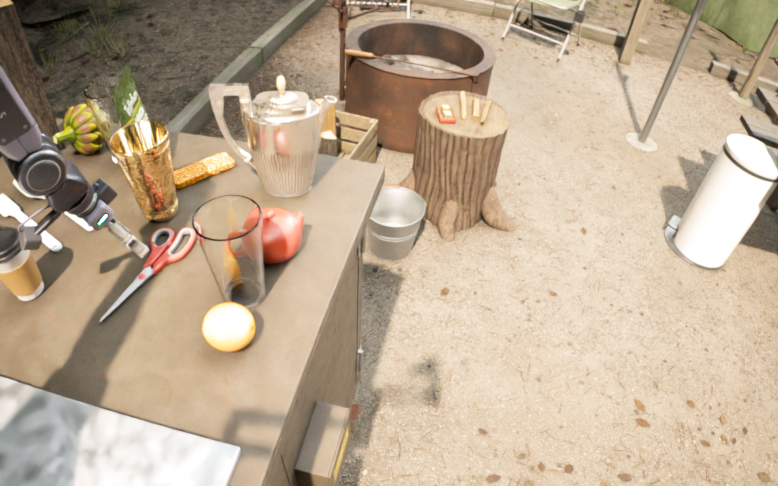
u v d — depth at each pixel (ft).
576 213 8.208
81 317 2.195
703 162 9.994
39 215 2.577
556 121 10.098
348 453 5.242
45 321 2.153
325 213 2.812
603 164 9.291
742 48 15.678
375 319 6.367
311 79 10.075
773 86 13.323
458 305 6.666
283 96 2.434
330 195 2.914
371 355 6.030
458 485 5.165
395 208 7.123
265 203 2.813
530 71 11.536
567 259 7.478
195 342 2.194
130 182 2.382
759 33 15.564
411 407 5.666
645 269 7.574
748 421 6.043
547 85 11.158
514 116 9.989
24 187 1.528
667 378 6.325
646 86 12.065
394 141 8.537
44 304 2.211
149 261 2.406
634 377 6.274
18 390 1.876
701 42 15.336
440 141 6.579
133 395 1.994
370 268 6.892
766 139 8.111
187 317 2.272
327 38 11.487
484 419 5.676
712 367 6.529
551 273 7.249
